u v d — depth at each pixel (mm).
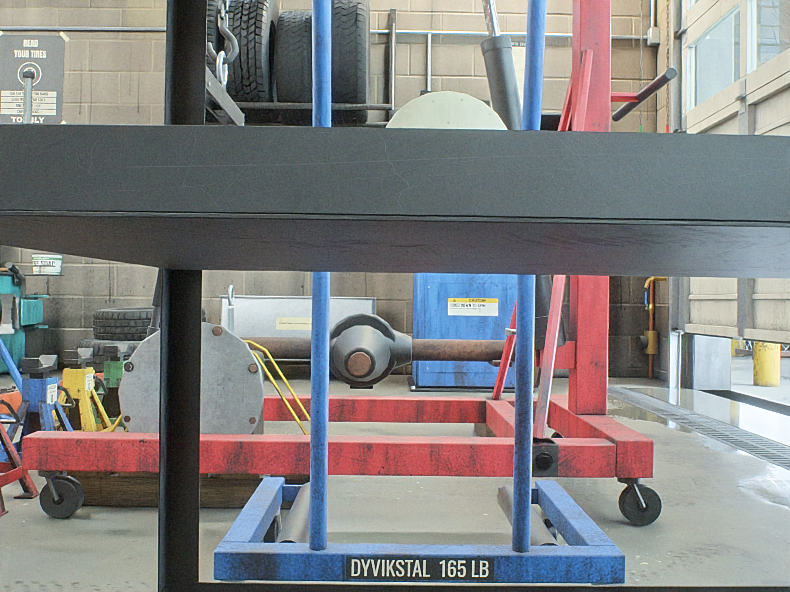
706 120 3660
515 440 981
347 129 268
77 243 402
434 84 4527
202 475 1571
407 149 268
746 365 5555
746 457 2185
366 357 2216
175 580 764
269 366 4510
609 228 283
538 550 985
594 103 1804
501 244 370
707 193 269
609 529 1475
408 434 2507
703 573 1235
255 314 4051
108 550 1309
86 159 267
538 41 927
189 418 765
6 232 337
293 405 2124
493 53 1811
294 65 3836
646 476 1481
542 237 327
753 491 1785
